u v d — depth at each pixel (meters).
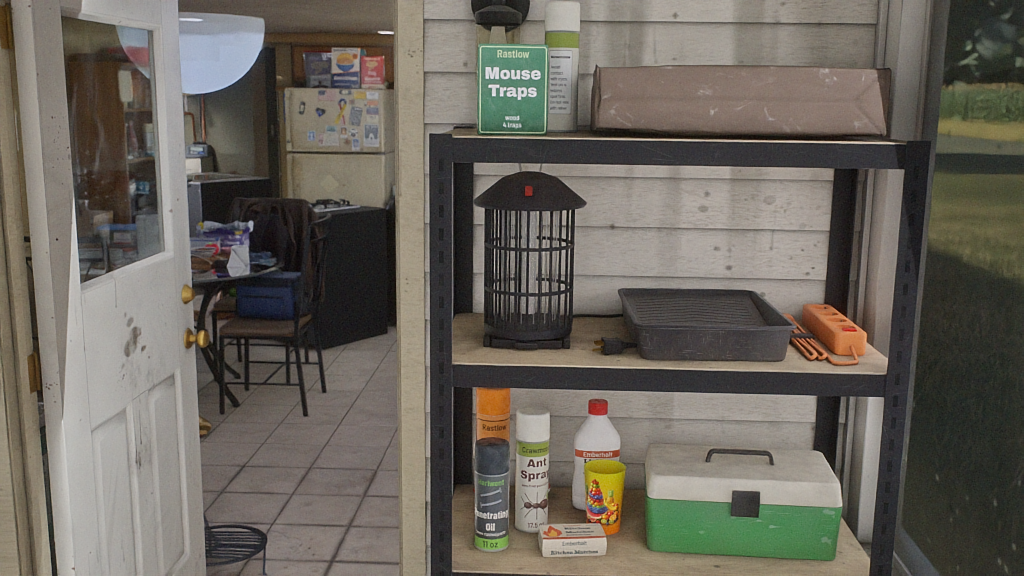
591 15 1.969
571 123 1.858
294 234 6.177
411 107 2.017
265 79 10.001
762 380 1.676
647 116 1.641
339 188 7.343
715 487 1.815
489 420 1.980
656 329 1.709
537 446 1.892
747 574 1.768
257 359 6.431
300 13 5.753
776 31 1.967
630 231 2.056
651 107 1.638
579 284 2.080
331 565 3.636
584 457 2.006
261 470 4.542
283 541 3.826
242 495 4.258
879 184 1.961
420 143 2.028
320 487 4.355
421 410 2.137
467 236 2.059
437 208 1.640
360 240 6.835
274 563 3.647
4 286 2.164
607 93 1.644
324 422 5.217
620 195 2.039
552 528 1.861
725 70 1.619
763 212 2.031
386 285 7.101
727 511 1.818
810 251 2.045
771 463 1.882
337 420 5.251
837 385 1.672
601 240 2.060
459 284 2.079
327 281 6.634
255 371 6.153
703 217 2.037
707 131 1.639
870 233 2.010
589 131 1.929
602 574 1.761
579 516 2.003
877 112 1.618
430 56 1.998
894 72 1.886
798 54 1.970
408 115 2.021
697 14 1.960
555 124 1.854
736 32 1.970
